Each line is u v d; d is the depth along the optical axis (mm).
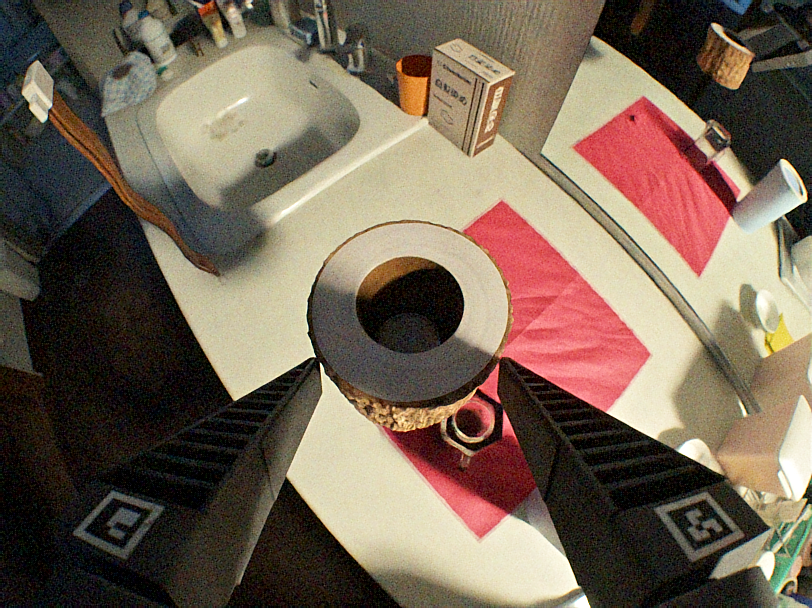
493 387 425
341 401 422
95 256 1370
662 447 82
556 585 339
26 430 1079
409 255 176
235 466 83
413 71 529
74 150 1636
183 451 91
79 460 1061
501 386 164
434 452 401
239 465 84
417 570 354
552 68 382
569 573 344
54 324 1258
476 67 406
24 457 1033
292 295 467
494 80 397
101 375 1186
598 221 502
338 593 952
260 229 494
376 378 149
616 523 60
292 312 459
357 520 376
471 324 159
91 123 1714
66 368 1191
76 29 763
